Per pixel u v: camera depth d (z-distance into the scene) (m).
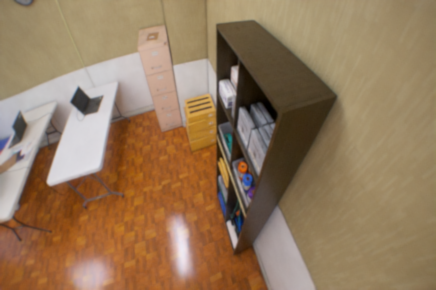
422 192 0.335
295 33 0.707
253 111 0.870
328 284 0.776
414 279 0.365
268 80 0.572
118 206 2.187
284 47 0.740
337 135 0.604
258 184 0.759
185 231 2.046
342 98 0.552
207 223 2.110
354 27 0.449
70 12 1.826
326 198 0.718
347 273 0.641
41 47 1.869
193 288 1.705
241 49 0.708
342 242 0.655
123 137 2.900
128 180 2.420
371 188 0.495
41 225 1.927
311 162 0.778
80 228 1.977
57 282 1.580
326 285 0.792
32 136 1.913
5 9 1.461
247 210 1.091
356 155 0.536
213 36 1.937
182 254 1.896
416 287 0.361
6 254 1.648
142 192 2.321
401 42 0.330
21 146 1.800
